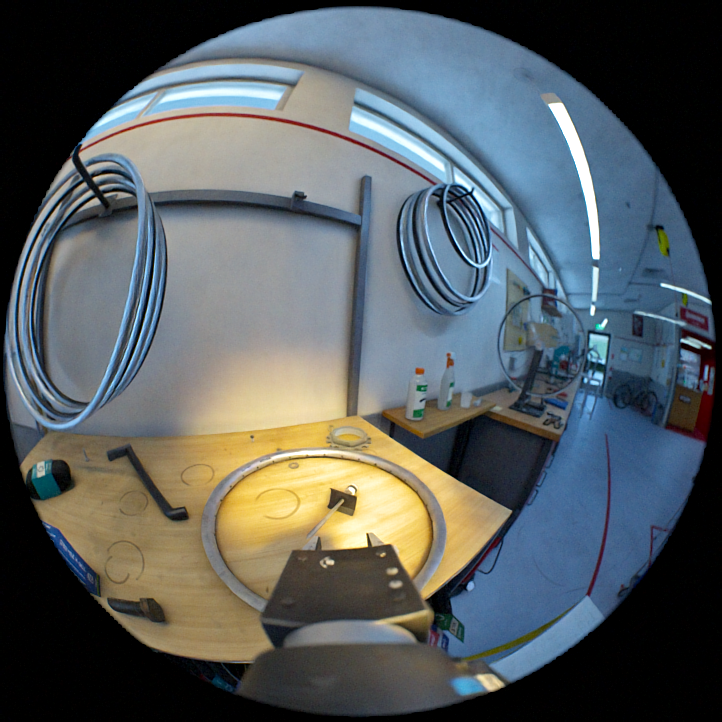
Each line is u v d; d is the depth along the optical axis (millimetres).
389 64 324
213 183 408
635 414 2294
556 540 741
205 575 140
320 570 92
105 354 329
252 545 225
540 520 1001
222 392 562
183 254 427
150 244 250
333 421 720
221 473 376
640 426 1705
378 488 403
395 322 855
